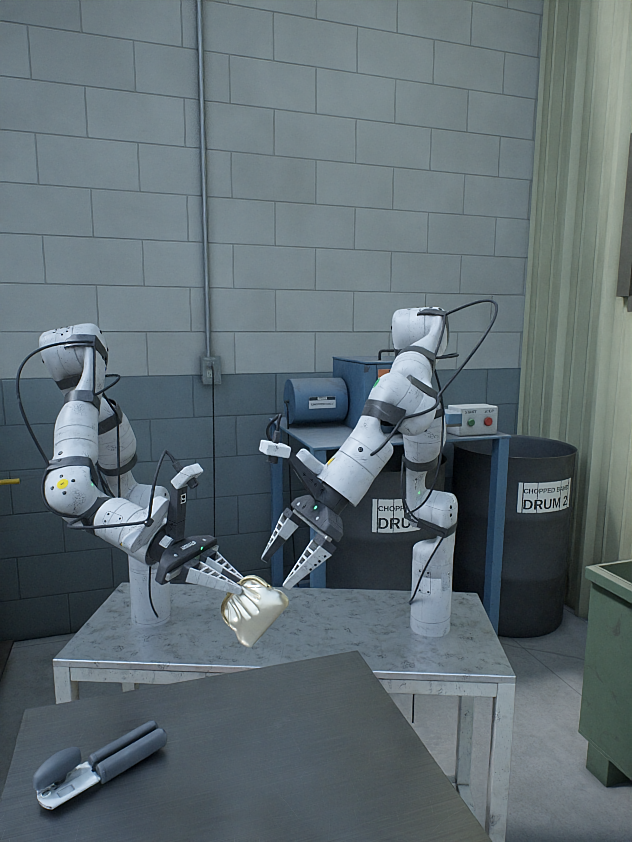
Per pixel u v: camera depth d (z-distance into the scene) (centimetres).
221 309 276.1
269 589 84.7
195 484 86.4
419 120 291.3
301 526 306.7
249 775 86.5
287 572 308.4
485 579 254.7
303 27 267.2
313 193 280.7
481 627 137.6
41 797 80.0
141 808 80.5
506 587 272.8
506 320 325.2
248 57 262.0
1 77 234.6
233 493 292.3
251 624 83.6
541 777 191.2
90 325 109.3
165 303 267.8
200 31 252.1
